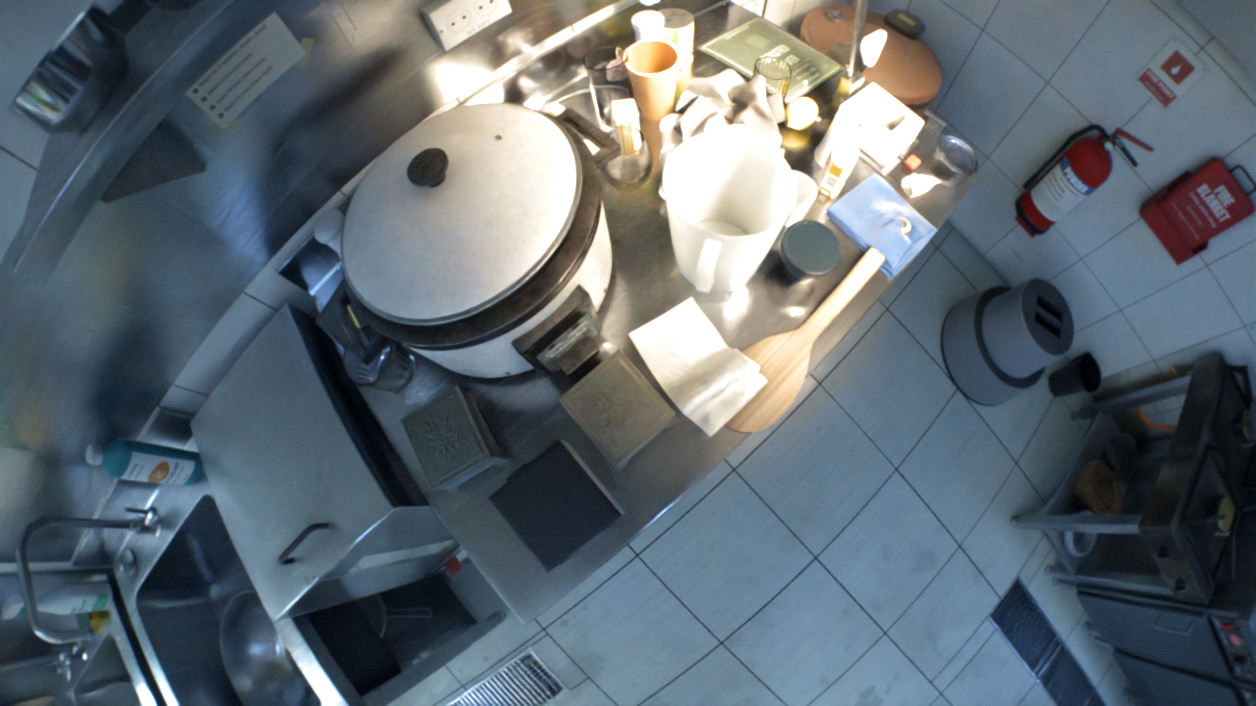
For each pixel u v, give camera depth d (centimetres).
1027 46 80.0
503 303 49.6
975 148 122.9
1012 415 136.2
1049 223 102.5
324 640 65.0
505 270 44.7
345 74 49.1
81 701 51.7
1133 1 45.6
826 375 146.9
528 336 51.2
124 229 36.2
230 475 58.4
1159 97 54.5
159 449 55.9
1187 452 62.9
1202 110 45.8
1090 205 94.2
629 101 65.4
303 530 55.3
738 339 64.6
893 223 65.1
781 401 60.8
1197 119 48.2
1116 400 107.8
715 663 125.6
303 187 57.8
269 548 54.8
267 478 57.7
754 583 131.7
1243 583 42.3
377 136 61.8
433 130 49.4
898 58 84.9
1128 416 117.7
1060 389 130.0
